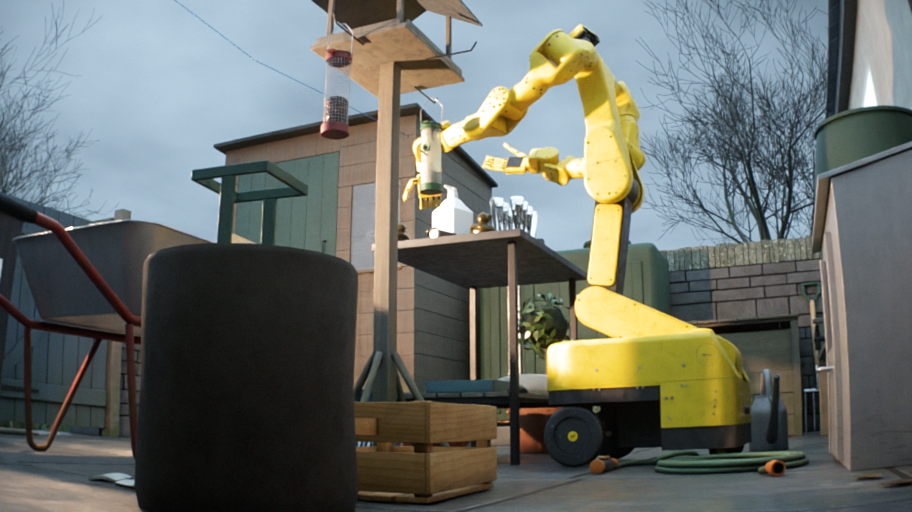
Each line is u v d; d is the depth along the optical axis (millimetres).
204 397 958
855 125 2486
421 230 4743
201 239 2109
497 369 4950
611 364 2261
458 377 5046
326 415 1026
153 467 962
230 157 5378
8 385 3490
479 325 5449
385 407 1281
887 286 1464
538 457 3022
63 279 2017
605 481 1671
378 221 2290
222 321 979
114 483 1325
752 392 4257
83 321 2127
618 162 2526
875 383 1438
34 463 1577
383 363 2194
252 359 977
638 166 2779
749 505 1040
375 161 4871
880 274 1475
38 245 2040
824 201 1732
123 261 1927
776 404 2464
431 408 1259
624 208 2556
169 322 995
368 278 4722
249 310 986
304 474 976
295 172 5107
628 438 2326
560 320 3550
